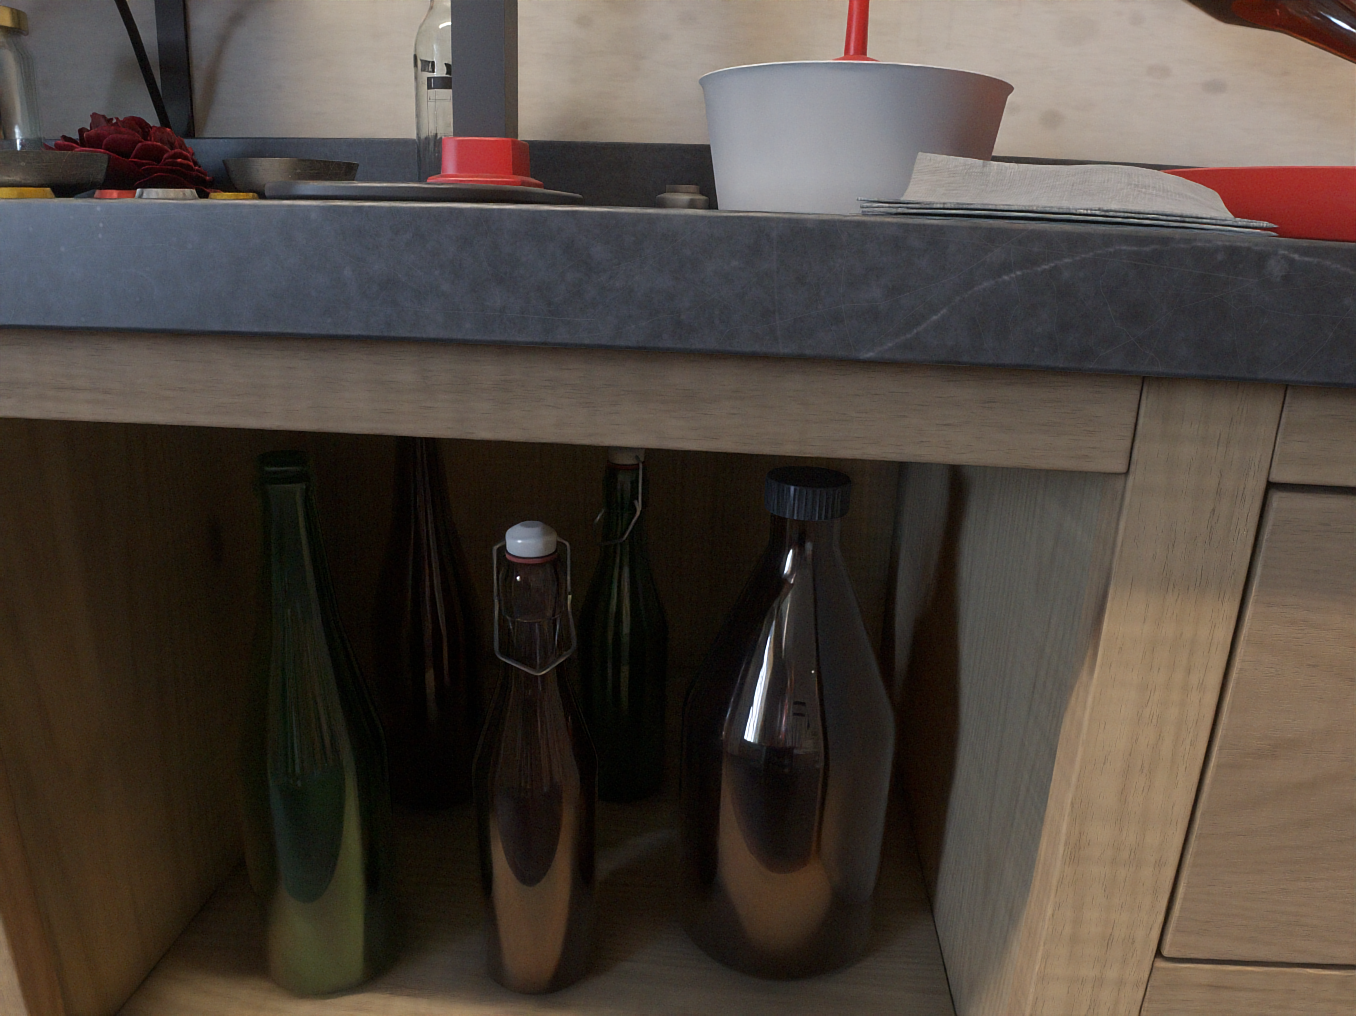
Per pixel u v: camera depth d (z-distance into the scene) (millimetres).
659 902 606
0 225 279
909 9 772
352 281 275
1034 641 431
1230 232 291
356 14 809
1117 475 308
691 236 264
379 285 275
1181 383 289
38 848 436
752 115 559
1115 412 293
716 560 898
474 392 309
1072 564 386
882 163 543
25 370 320
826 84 528
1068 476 397
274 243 274
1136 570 308
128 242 277
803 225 260
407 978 535
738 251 264
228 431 590
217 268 278
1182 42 761
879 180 547
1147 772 328
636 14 791
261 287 278
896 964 558
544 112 821
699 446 308
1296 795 326
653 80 806
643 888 618
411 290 275
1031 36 770
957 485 612
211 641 583
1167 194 352
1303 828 330
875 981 545
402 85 823
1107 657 317
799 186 558
